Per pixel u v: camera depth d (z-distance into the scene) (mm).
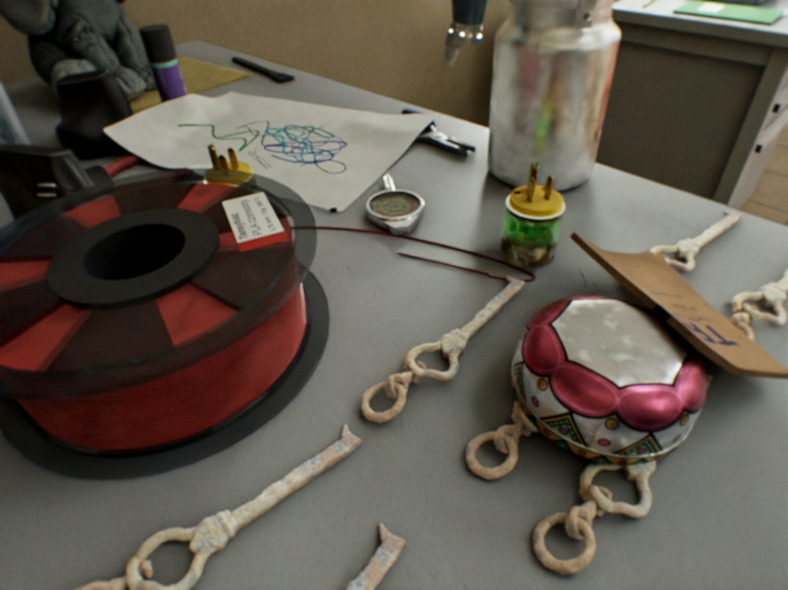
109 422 233
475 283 344
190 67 778
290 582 201
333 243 388
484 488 230
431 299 333
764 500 219
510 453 233
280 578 203
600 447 220
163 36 517
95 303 239
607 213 408
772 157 2230
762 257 356
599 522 216
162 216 299
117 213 313
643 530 212
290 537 216
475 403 267
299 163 497
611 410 211
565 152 407
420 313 323
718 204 413
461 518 219
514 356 269
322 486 233
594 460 226
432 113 591
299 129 563
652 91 1302
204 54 841
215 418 255
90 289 247
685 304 293
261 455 247
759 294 316
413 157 501
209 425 256
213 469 242
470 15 368
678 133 1305
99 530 220
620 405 210
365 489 232
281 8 1070
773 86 1076
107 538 217
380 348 300
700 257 358
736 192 1367
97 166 424
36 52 625
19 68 801
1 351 222
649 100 1319
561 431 227
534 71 372
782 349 288
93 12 617
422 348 290
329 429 258
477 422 258
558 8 346
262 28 1061
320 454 241
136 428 239
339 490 232
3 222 433
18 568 208
